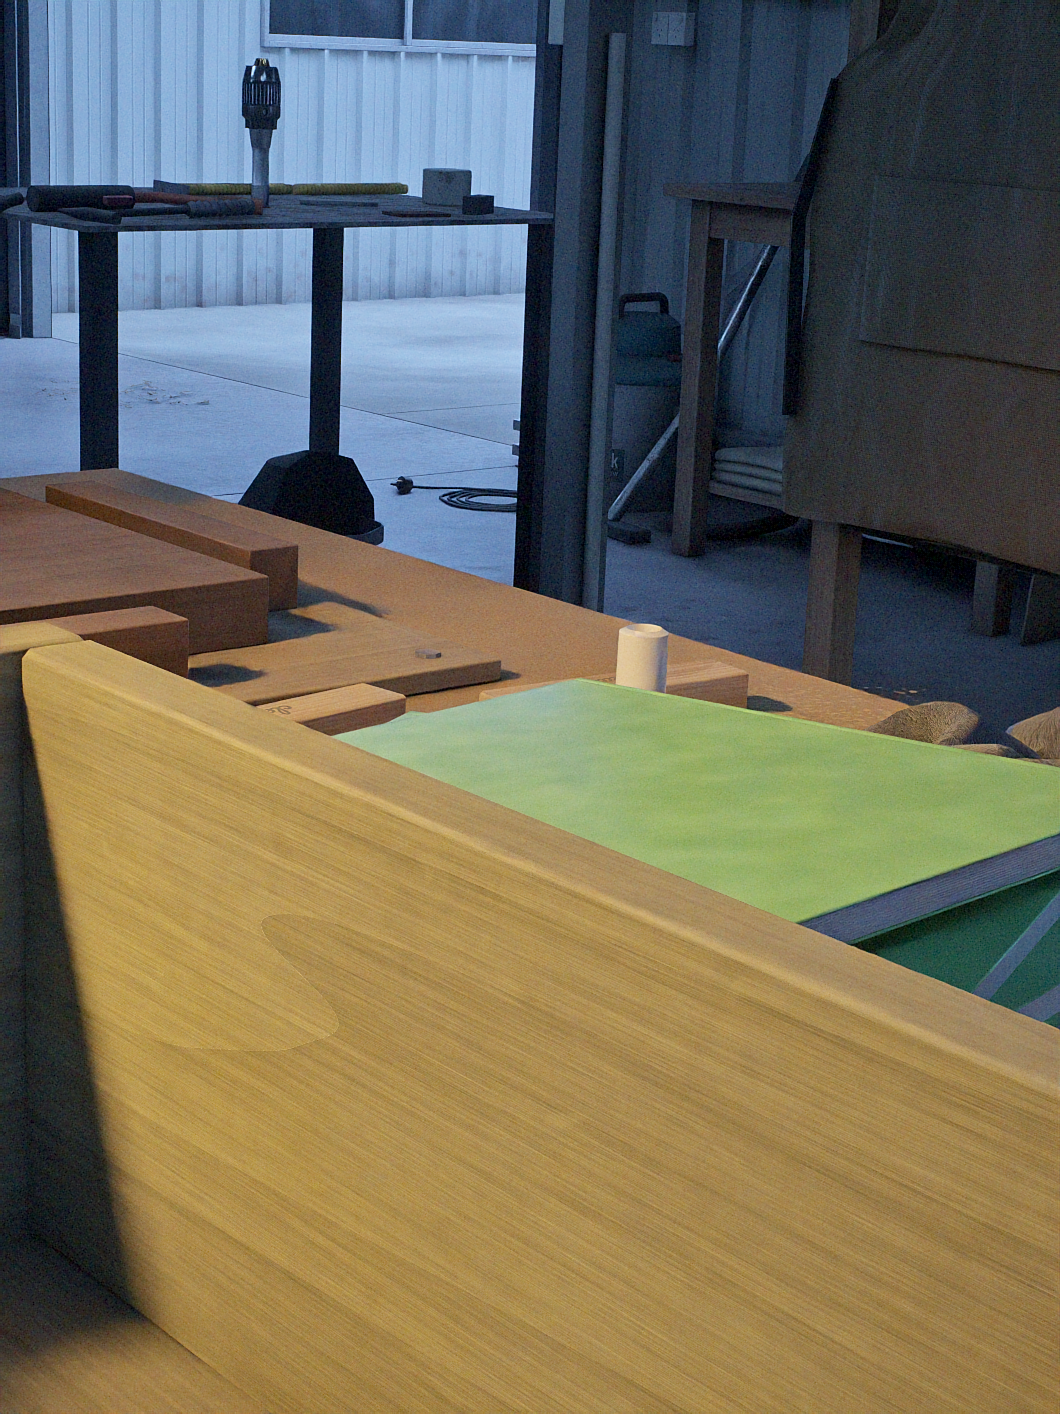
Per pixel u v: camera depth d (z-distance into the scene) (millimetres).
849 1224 370
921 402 2442
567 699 769
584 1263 420
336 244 3870
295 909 473
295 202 3515
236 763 482
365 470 6339
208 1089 507
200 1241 518
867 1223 367
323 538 1474
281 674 1114
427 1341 459
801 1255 379
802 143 5888
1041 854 598
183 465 6295
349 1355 480
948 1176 353
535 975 419
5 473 6077
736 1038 383
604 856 422
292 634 1188
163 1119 523
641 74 6269
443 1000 441
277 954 480
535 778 675
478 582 1374
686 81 6129
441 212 3378
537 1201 428
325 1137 476
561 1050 417
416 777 462
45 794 543
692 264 5304
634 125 6299
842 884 566
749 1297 389
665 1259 404
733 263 6104
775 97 5899
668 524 5678
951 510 2439
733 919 394
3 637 552
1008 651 4711
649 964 397
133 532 1243
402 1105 455
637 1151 405
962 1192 352
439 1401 459
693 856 594
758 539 5675
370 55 10038
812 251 2543
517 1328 437
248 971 489
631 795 652
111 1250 549
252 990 489
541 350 3508
